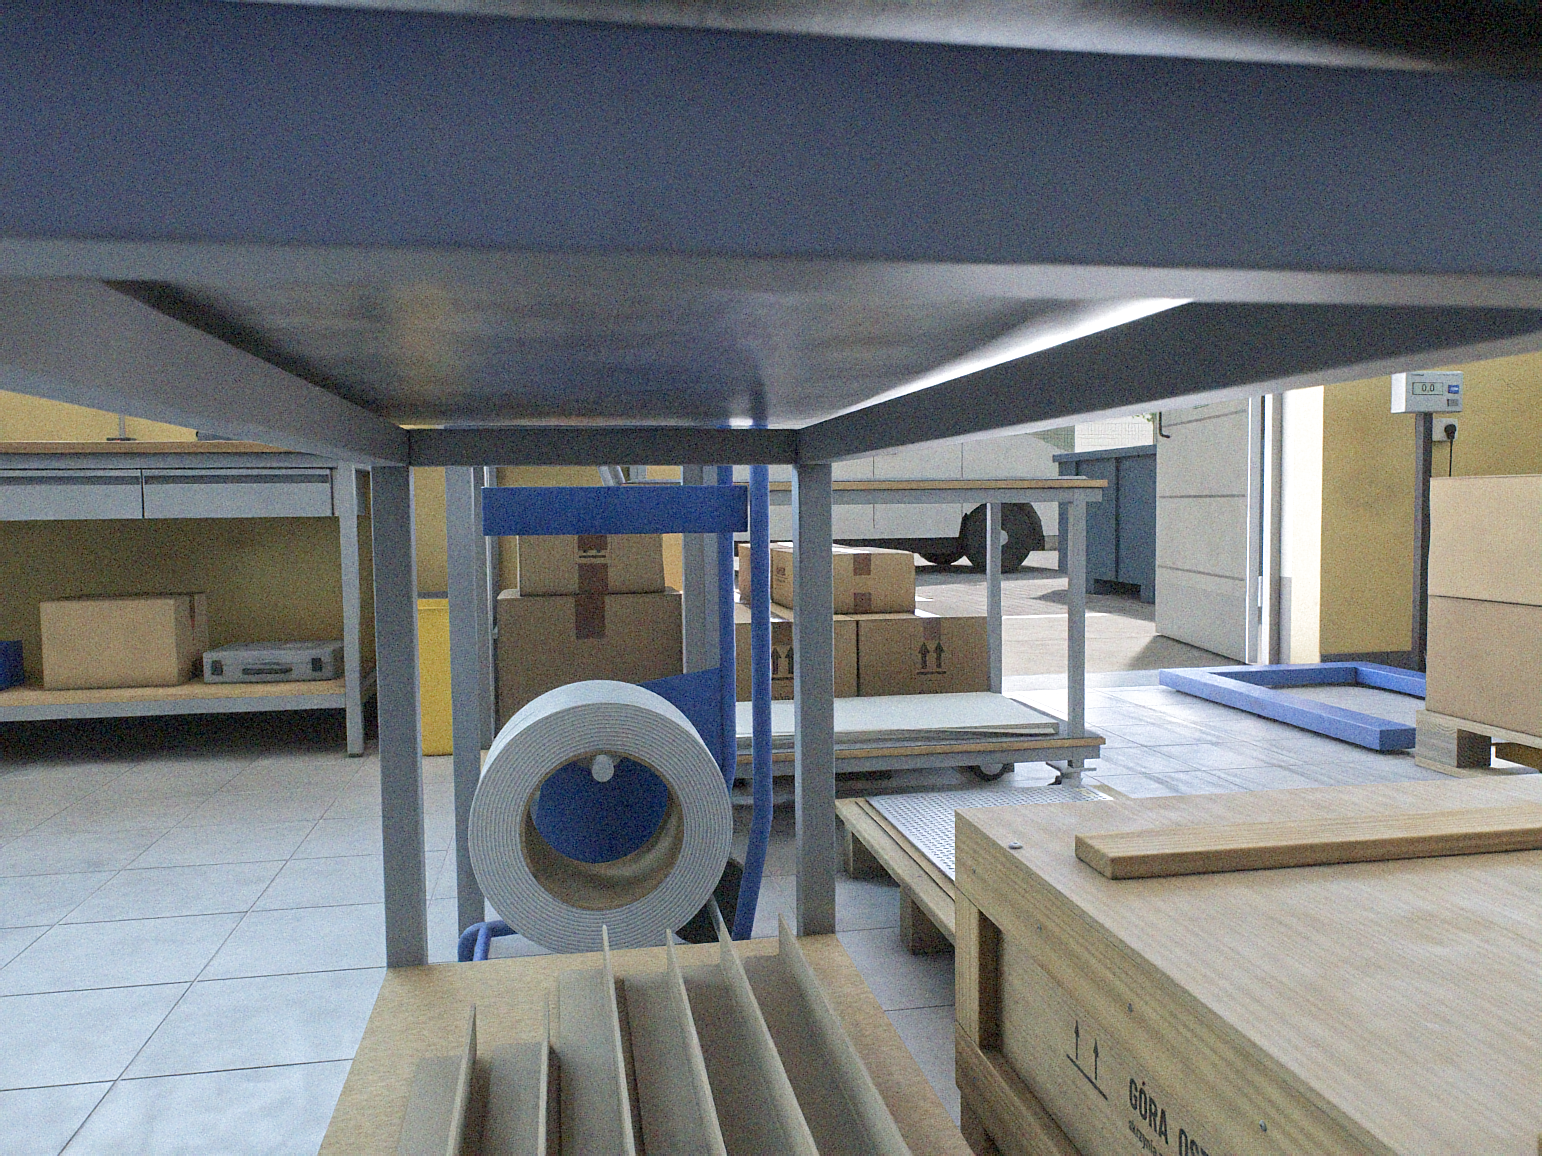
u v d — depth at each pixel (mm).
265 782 3024
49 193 189
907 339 670
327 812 2717
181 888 2184
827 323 606
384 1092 1007
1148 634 6098
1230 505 5062
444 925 1974
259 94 194
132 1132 1328
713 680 1807
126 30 190
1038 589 9279
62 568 3741
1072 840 1077
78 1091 1424
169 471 3177
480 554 2157
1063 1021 987
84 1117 1363
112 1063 1495
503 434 1271
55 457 3127
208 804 2804
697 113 207
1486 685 2843
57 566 3738
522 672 1922
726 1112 959
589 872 1682
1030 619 6938
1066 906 927
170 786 2992
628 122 205
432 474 3924
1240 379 462
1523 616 2729
